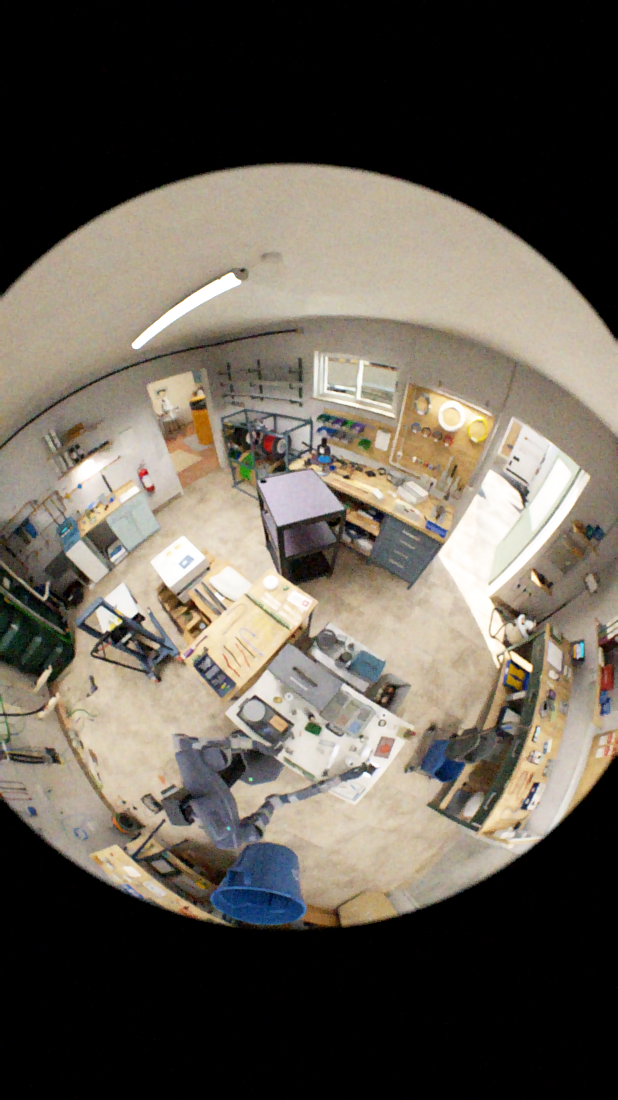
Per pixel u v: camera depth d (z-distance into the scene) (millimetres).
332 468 2244
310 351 1785
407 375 1406
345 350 1573
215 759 554
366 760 794
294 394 2340
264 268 346
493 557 2521
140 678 1649
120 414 1968
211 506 3327
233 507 3285
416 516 1780
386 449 2070
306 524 1656
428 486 2018
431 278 230
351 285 491
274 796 639
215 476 3923
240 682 1094
